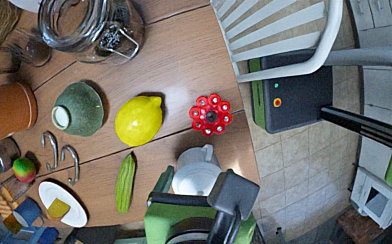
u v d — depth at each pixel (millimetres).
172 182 260
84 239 805
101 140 299
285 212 1438
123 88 276
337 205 1550
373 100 941
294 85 802
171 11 246
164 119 296
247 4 379
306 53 759
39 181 320
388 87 754
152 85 278
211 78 282
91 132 261
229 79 284
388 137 386
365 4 687
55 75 261
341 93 1123
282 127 862
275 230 1517
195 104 292
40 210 343
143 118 225
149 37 256
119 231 1375
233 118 303
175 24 253
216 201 78
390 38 606
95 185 327
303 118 858
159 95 284
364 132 518
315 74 792
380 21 631
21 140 285
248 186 82
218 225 84
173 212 136
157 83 278
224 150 320
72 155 290
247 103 1093
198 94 288
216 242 82
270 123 851
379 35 690
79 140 296
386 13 553
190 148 314
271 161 1234
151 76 274
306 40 259
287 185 1327
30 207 309
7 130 190
